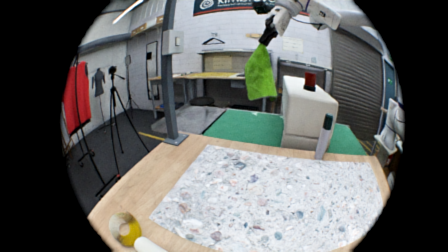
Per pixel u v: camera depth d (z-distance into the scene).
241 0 2.004
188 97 3.148
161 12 2.450
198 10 2.285
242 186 0.342
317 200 0.274
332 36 1.727
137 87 3.515
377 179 0.248
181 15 2.413
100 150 1.783
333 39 1.746
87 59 1.642
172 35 0.361
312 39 1.980
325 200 0.267
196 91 2.984
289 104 0.486
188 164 0.414
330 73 2.114
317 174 0.358
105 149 1.845
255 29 2.230
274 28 0.409
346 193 0.263
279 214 0.259
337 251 0.111
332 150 0.628
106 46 2.206
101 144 1.961
